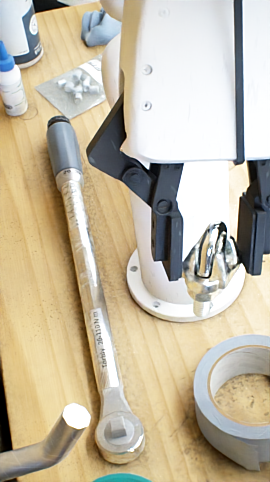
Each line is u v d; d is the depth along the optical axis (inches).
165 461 30.27
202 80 16.15
